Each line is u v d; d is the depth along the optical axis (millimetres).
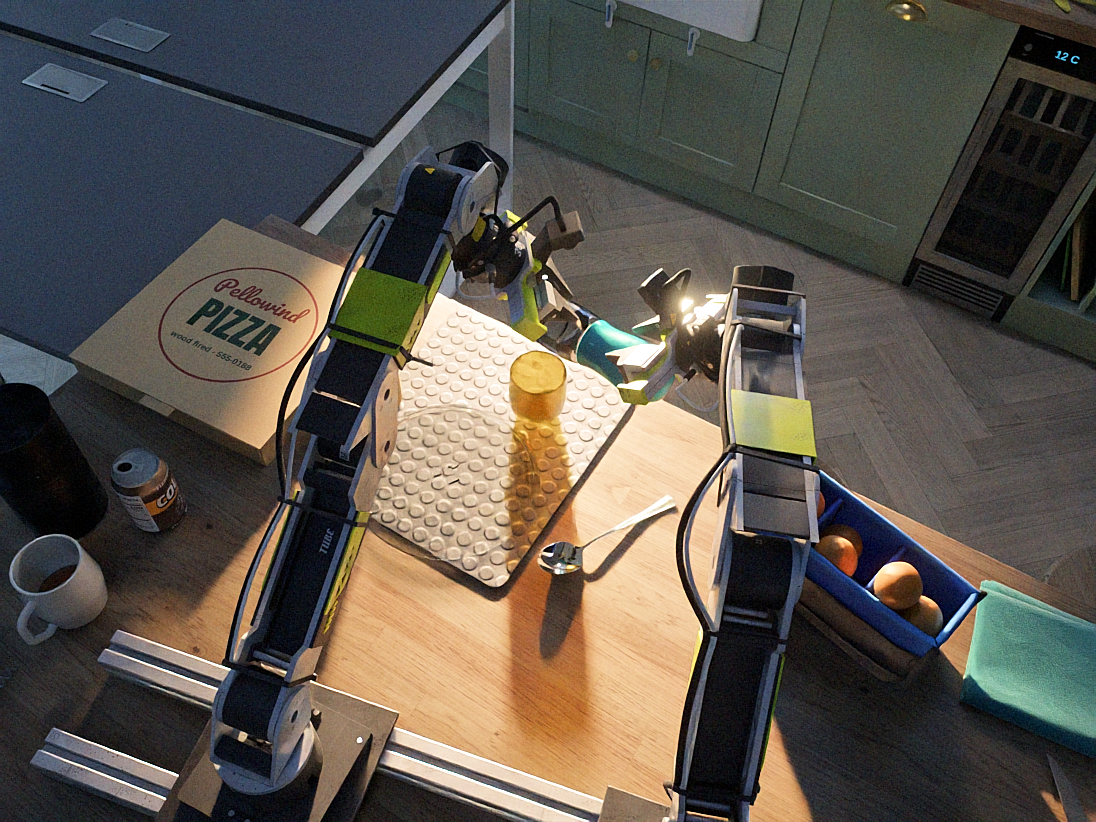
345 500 891
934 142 2378
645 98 2759
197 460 1234
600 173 3067
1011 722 1044
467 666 1071
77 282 1650
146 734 1012
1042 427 2470
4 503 1184
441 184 877
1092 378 2582
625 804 939
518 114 3141
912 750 1028
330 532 889
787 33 2387
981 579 1161
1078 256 2421
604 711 1044
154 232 1735
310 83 2044
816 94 2468
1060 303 2522
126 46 2109
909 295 2761
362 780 945
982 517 2290
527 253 999
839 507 1083
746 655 774
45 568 1088
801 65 2426
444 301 1428
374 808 973
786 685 1069
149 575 1129
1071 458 2410
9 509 1179
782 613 722
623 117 2851
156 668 1017
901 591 975
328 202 1895
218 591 1119
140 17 2188
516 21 2818
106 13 2194
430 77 2076
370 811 971
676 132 2793
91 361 1273
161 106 1976
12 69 2043
